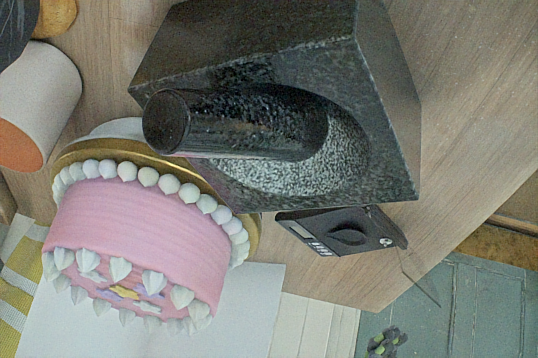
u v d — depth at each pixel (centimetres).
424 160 39.5
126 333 57.9
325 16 23.2
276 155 27.1
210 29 27.2
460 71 31.1
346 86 23.9
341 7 23.2
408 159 28.5
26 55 34.7
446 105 34.0
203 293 38.3
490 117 33.8
